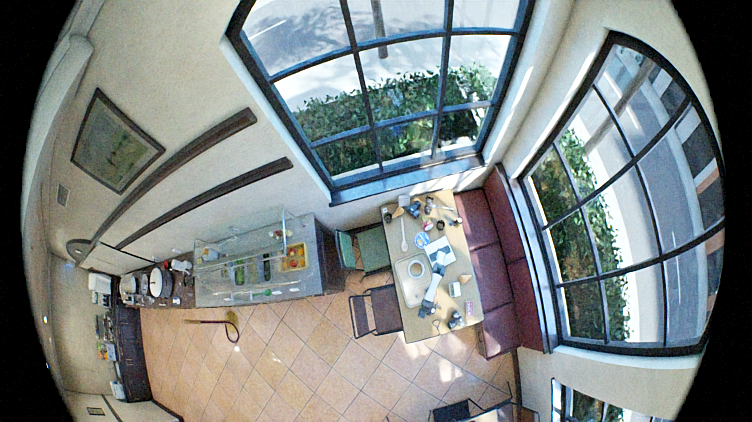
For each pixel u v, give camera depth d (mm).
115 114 478
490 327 1919
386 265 2262
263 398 2354
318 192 1801
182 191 1258
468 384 2115
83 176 547
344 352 2465
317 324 2616
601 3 307
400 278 1949
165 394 2400
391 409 2161
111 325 2072
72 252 1012
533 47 815
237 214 1792
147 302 2217
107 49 227
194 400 2366
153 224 1446
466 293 1821
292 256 1981
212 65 638
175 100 677
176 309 2960
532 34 773
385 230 2106
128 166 792
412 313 1846
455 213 2051
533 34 766
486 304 2004
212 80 697
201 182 1257
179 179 1140
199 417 2247
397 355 2372
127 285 1918
